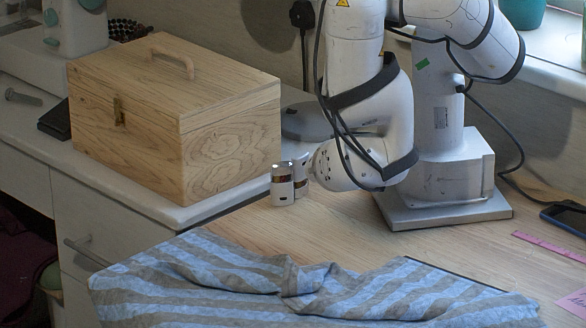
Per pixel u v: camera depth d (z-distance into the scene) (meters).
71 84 2.409
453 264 2.083
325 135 2.482
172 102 2.248
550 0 2.515
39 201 2.538
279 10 2.705
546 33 2.398
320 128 2.497
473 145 2.232
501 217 2.203
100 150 2.402
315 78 1.904
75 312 2.571
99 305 2.025
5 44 2.740
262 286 1.990
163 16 2.965
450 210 2.198
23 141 2.499
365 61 1.918
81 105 2.404
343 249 2.126
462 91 2.139
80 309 2.554
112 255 2.417
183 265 2.017
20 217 2.777
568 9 2.493
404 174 2.013
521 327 1.907
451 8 1.912
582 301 1.981
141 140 2.299
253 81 2.322
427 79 2.155
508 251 2.115
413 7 1.934
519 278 2.044
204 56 2.422
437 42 1.997
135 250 2.361
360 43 1.907
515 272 2.059
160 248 2.122
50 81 2.662
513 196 2.275
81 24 2.634
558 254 2.105
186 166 2.243
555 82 2.232
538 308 1.961
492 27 1.985
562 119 2.303
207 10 2.857
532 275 2.051
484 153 2.206
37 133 2.527
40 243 2.730
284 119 2.534
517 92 2.354
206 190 2.290
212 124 2.256
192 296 1.998
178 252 2.111
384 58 1.995
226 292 2.008
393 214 2.188
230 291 2.010
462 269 2.069
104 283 2.023
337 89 1.935
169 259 2.092
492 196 2.236
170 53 2.344
